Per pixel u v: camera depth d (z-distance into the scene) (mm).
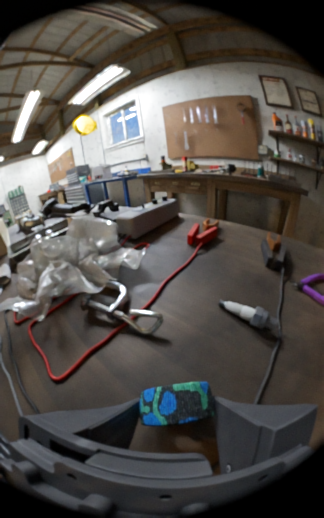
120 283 232
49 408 83
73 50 819
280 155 866
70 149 3213
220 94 931
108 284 215
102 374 118
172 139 1663
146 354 134
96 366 126
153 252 298
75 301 207
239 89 748
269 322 115
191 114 1276
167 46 717
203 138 1409
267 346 109
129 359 131
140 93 1467
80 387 106
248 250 261
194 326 153
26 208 4457
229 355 116
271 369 87
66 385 107
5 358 122
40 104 2256
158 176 1499
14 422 57
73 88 2000
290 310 132
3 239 406
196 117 1290
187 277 224
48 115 3291
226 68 616
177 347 136
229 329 140
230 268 225
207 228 336
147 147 1989
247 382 87
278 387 69
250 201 1456
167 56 881
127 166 2429
